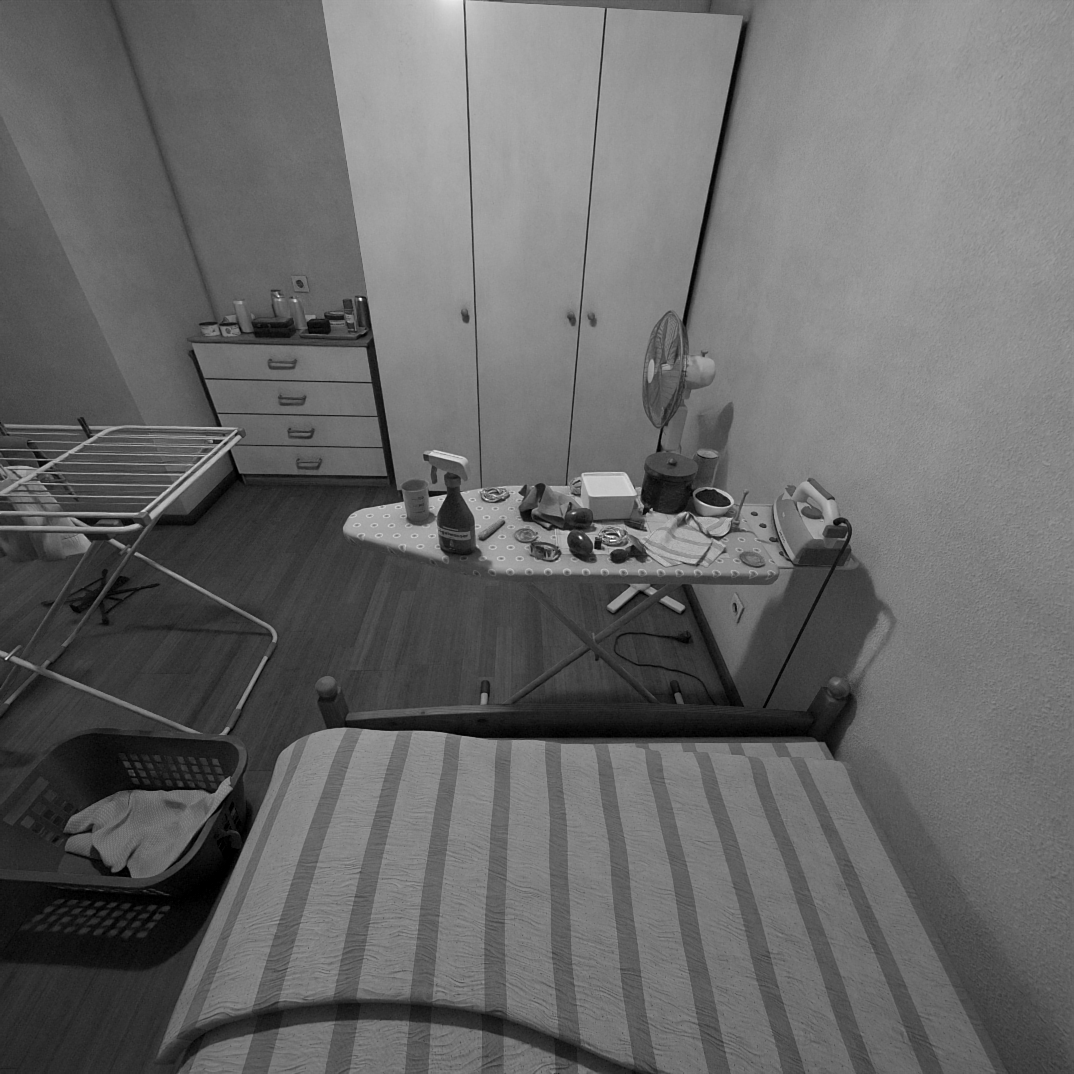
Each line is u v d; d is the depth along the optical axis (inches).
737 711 47.13
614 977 29.64
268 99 88.55
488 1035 28.36
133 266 86.23
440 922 31.55
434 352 93.10
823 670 50.54
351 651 76.39
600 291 87.51
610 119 73.53
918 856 38.50
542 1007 28.43
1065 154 28.72
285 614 82.38
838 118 49.18
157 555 93.92
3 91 64.17
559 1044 28.16
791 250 57.35
